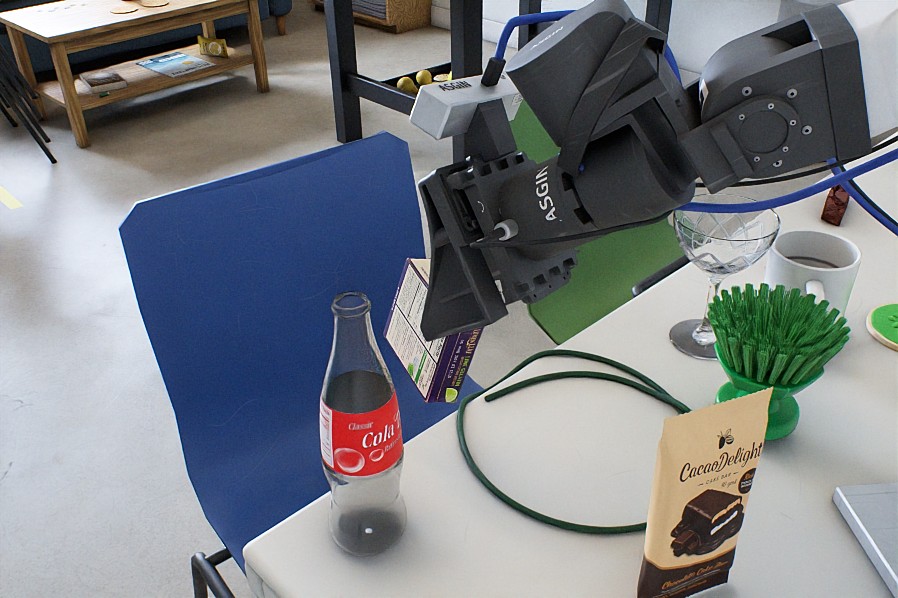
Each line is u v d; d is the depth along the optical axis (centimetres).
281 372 112.3
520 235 52.0
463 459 71.9
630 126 47.1
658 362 82.6
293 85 377.3
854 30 40.9
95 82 332.4
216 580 98.7
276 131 332.0
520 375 81.3
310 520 66.5
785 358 64.3
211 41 361.3
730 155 43.2
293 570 62.5
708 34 339.7
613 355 83.7
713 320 68.6
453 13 249.8
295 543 64.6
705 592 60.2
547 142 131.0
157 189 289.8
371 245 115.3
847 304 82.3
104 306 228.9
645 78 44.7
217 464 108.6
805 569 61.7
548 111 46.1
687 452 50.4
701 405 77.1
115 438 184.6
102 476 175.0
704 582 59.8
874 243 101.2
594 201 48.4
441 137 51.5
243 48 425.7
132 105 359.5
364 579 61.7
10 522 165.0
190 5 329.4
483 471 70.6
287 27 456.6
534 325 217.4
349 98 311.2
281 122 340.0
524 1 358.7
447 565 62.6
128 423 188.6
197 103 360.2
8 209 279.0
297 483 109.4
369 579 61.7
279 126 336.4
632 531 64.6
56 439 184.7
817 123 42.6
